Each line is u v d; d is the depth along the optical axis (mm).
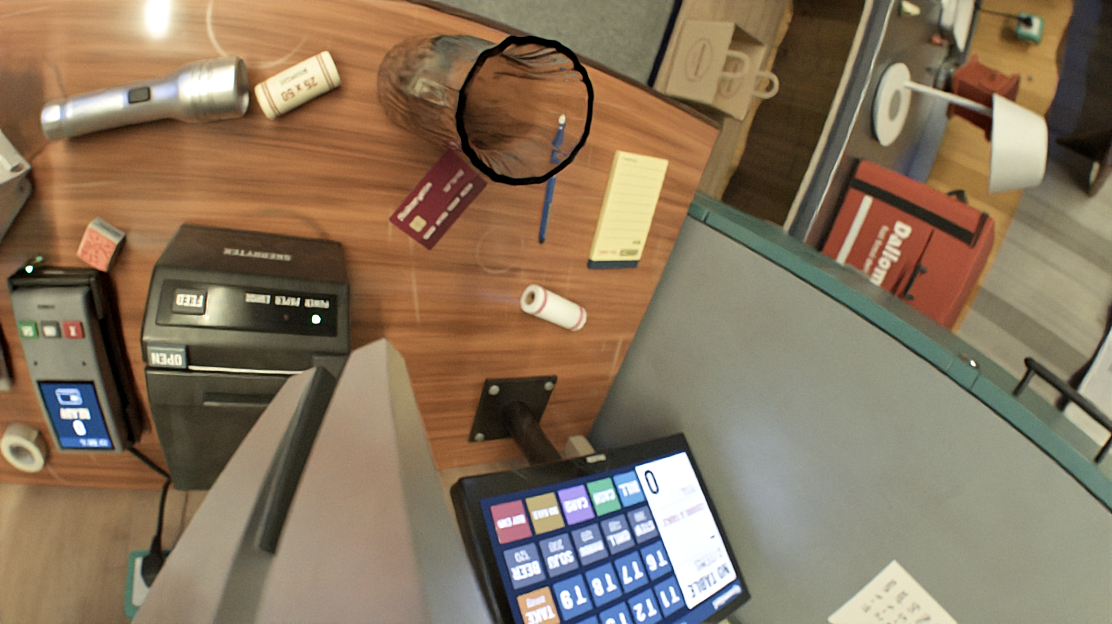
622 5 1222
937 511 280
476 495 350
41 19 141
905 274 669
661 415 594
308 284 277
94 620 215
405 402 56
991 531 232
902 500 312
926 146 884
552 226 462
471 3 1031
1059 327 601
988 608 213
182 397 225
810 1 1175
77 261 238
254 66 253
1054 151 598
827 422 392
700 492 469
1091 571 140
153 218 264
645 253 552
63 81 174
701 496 466
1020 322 701
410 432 51
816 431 402
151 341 201
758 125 1422
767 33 1239
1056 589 163
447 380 504
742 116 1134
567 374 602
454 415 539
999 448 240
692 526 433
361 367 61
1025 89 621
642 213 502
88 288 236
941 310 602
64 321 220
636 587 358
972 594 231
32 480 272
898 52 652
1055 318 611
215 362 230
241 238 291
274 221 322
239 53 243
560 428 663
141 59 204
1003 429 239
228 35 231
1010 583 203
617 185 463
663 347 597
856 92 667
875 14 622
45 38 150
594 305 556
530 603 309
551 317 489
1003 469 234
